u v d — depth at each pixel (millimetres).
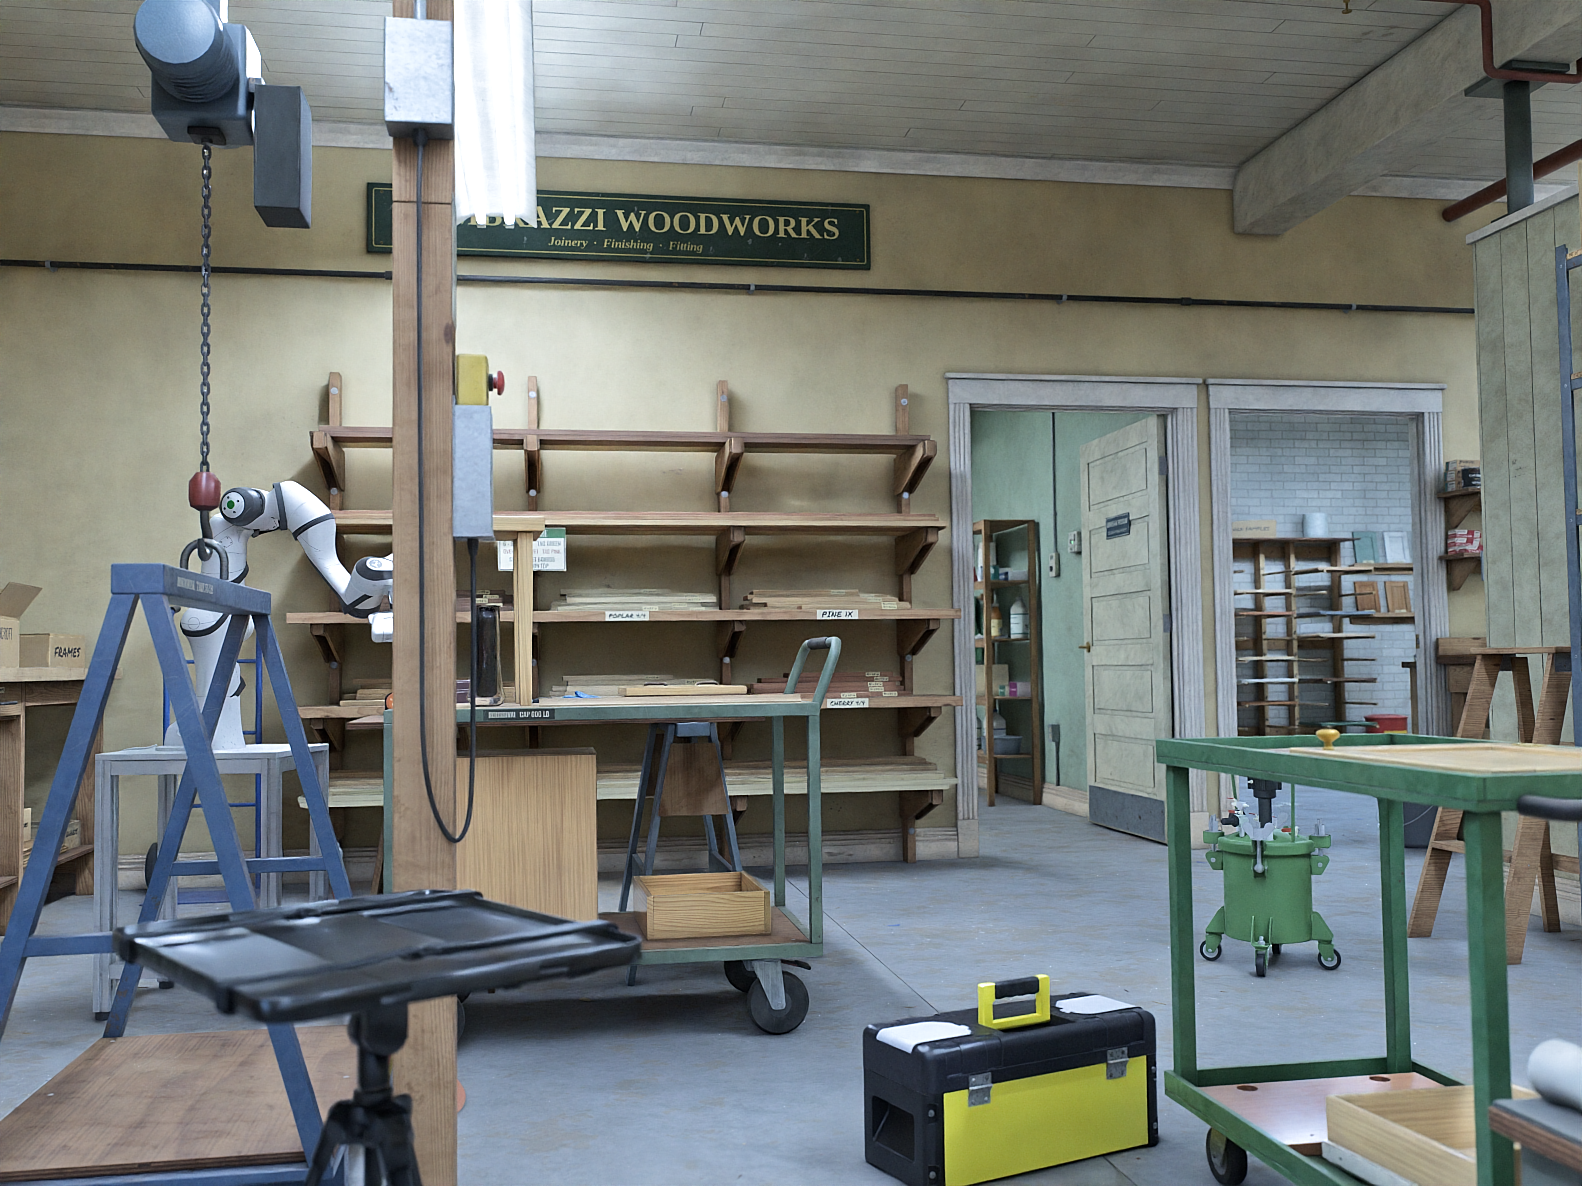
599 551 6207
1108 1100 2525
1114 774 7326
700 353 6327
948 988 3837
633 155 6304
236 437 5971
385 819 3198
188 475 5930
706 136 6269
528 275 6213
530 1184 2421
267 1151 2284
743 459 6337
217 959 1398
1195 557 6669
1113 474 7320
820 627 6360
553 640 6155
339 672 5906
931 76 5658
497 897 3344
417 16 2185
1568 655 4168
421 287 2171
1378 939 4426
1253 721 11304
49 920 5088
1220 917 4116
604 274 6270
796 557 6356
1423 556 6905
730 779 5696
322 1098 2563
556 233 6218
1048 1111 2460
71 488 5850
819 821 3368
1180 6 5081
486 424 2220
